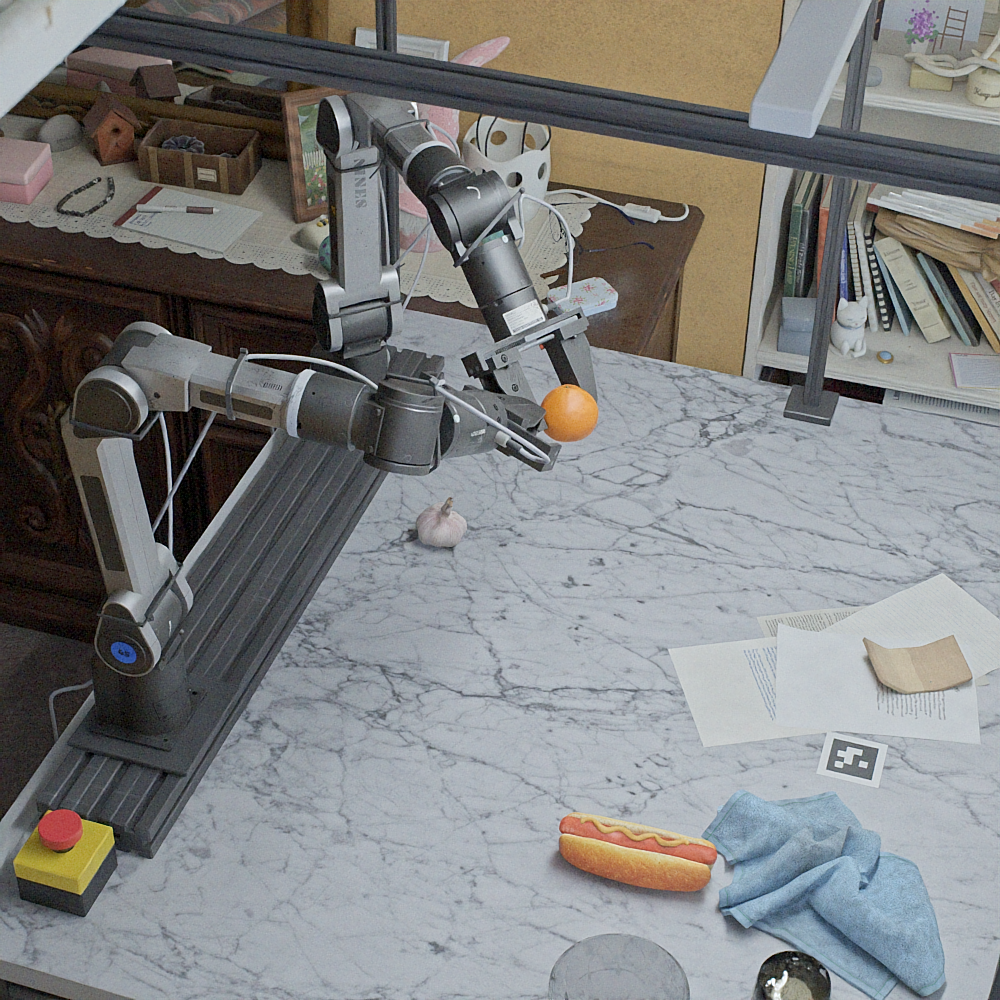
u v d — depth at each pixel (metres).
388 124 2.055
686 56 3.029
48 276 3.031
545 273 2.967
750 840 1.919
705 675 2.129
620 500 2.361
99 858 1.859
